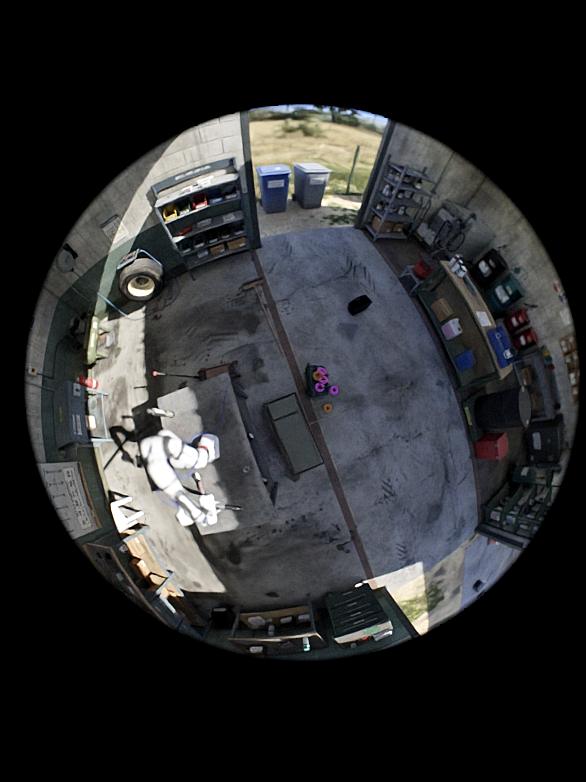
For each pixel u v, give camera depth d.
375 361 2.509
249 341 2.452
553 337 1.654
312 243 2.929
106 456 1.921
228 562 1.792
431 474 2.222
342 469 2.190
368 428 2.315
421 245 3.251
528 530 0.995
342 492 2.127
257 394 2.316
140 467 1.973
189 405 1.422
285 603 1.657
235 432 1.408
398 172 1.760
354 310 2.477
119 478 1.879
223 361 2.374
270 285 2.661
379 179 1.948
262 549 1.889
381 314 2.682
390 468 2.220
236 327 2.481
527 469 1.831
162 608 0.884
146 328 2.403
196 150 0.859
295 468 2.069
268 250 2.831
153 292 2.248
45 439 0.898
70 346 1.648
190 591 1.547
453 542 1.959
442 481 2.204
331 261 2.850
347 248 2.961
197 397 1.441
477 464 2.281
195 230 1.847
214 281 2.634
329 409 2.301
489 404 2.001
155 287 2.187
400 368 2.516
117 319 2.407
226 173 1.340
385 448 2.273
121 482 1.871
